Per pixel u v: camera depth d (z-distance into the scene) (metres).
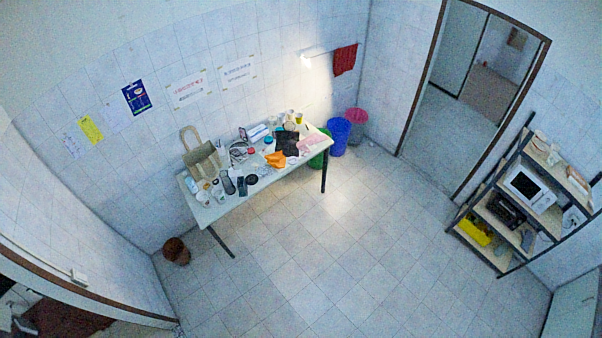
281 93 2.044
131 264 1.482
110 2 0.704
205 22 1.185
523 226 1.654
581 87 0.836
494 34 4.974
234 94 1.706
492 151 1.796
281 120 2.104
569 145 1.094
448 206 2.452
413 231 2.264
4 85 0.426
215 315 1.704
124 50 0.933
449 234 2.218
